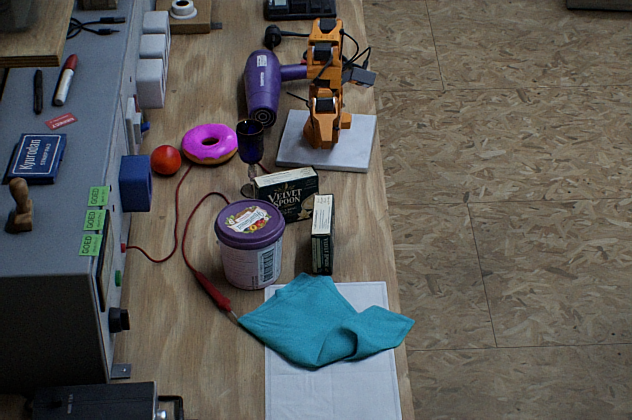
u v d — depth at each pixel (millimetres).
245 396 1873
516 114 3975
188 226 2182
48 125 2003
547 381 3083
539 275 3385
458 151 3824
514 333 3213
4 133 1988
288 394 1874
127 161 2078
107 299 1880
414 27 4392
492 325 3236
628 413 3001
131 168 2063
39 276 1729
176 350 1948
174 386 1889
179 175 2295
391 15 4457
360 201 2233
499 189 3677
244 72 2479
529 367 3120
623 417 2992
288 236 2159
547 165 3766
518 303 3300
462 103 4025
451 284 3359
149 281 2072
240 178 2287
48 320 1783
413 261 3432
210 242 2148
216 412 1849
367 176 2290
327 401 1862
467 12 4471
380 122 3945
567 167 3758
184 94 2501
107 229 1861
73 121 2011
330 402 1860
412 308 3287
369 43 4311
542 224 3552
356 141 2352
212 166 2316
